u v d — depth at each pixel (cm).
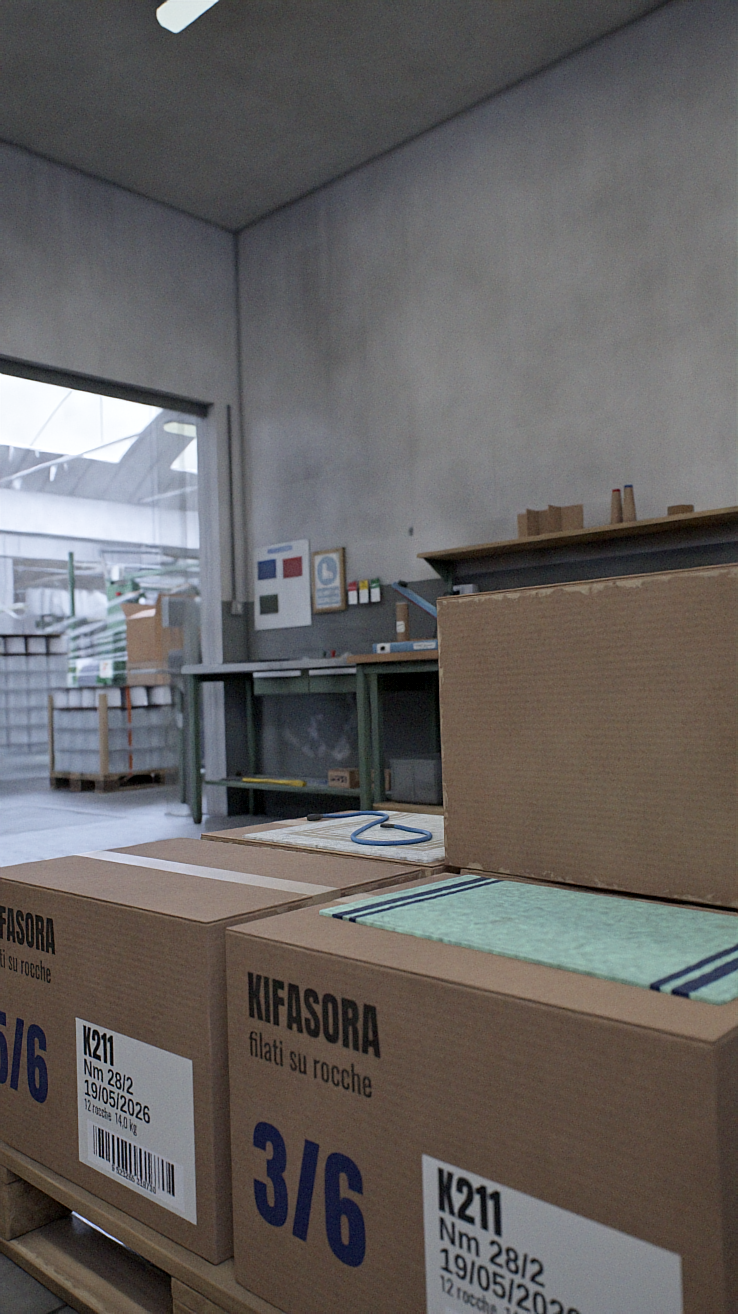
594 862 119.5
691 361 415.6
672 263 421.2
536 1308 78.8
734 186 402.7
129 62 449.8
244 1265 103.7
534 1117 78.8
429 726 504.9
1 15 416.4
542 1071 78.3
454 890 118.8
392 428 531.0
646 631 114.2
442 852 145.6
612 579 117.5
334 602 559.2
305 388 577.3
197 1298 106.8
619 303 438.3
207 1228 108.7
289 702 588.7
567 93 455.8
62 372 537.8
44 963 131.6
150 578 1430.6
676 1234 70.6
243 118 496.6
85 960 124.9
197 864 144.5
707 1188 69.0
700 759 109.5
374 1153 90.8
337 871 135.6
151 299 572.5
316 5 416.1
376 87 474.3
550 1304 77.9
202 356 597.5
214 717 605.6
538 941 94.6
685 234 417.1
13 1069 137.2
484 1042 82.2
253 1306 100.7
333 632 562.8
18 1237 137.4
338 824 178.1
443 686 136.9
